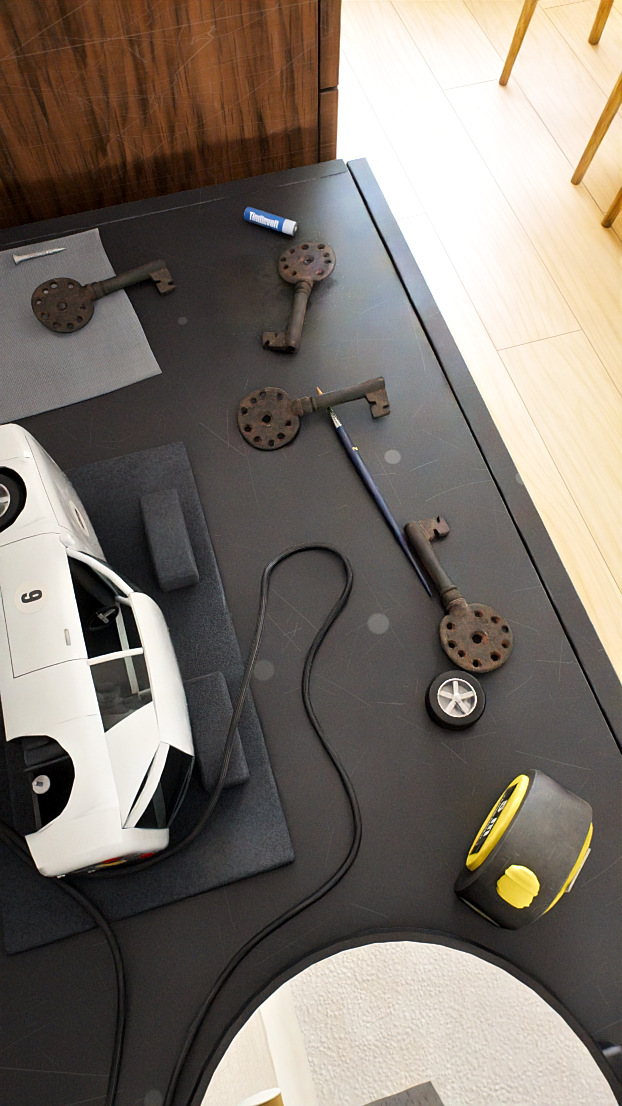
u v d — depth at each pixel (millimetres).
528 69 1864
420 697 420
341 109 1801
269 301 547
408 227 1630
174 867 372
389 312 542
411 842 388
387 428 498
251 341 531
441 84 1840
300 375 518
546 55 1888
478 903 347
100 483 467
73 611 331
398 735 411
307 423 500
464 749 408
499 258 1590
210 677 395
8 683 318
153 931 371
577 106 1802
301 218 583
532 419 1412
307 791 399
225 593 448
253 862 373
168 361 523
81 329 535
